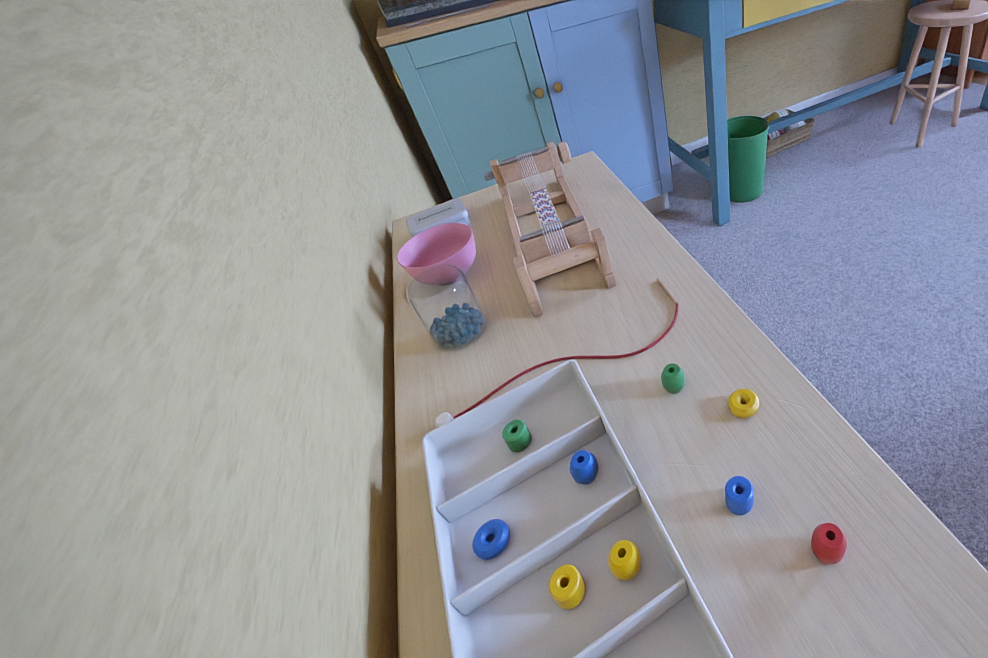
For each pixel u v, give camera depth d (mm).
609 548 331
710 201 1986
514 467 365
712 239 1780
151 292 238
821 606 290
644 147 1742
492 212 734
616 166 1731
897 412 1137
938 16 1798
